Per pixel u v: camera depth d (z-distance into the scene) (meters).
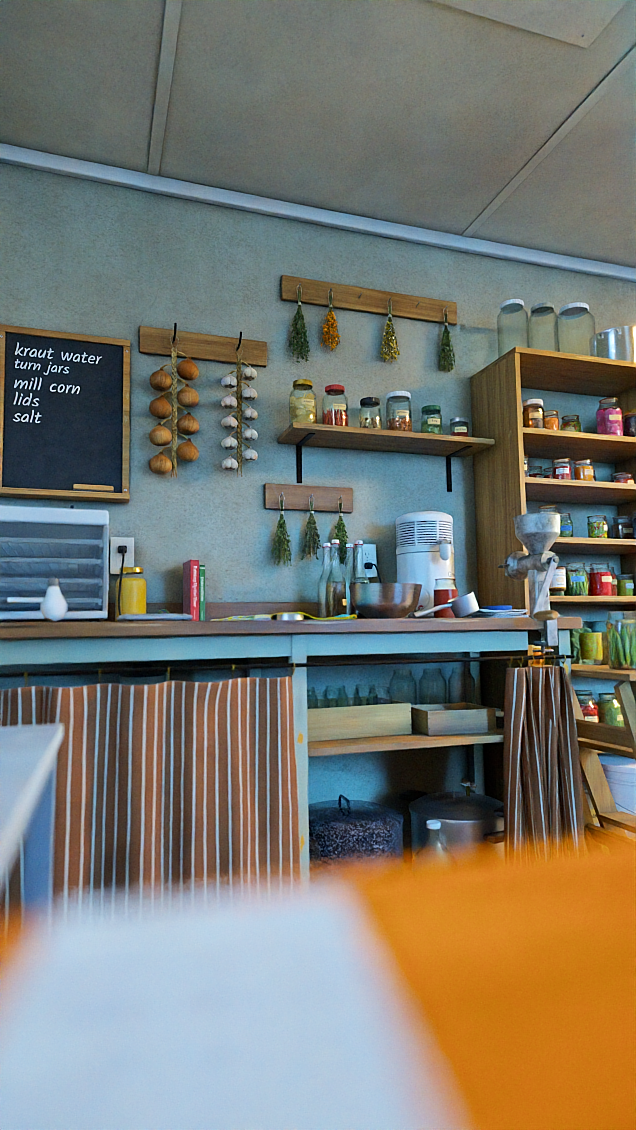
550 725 1.966
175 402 2.239
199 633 1.661
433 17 1.760
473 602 1.941
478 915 0.230
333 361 2.509
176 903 0.242
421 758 2.468
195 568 2.121
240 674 2.286
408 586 1.916
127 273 2.295
